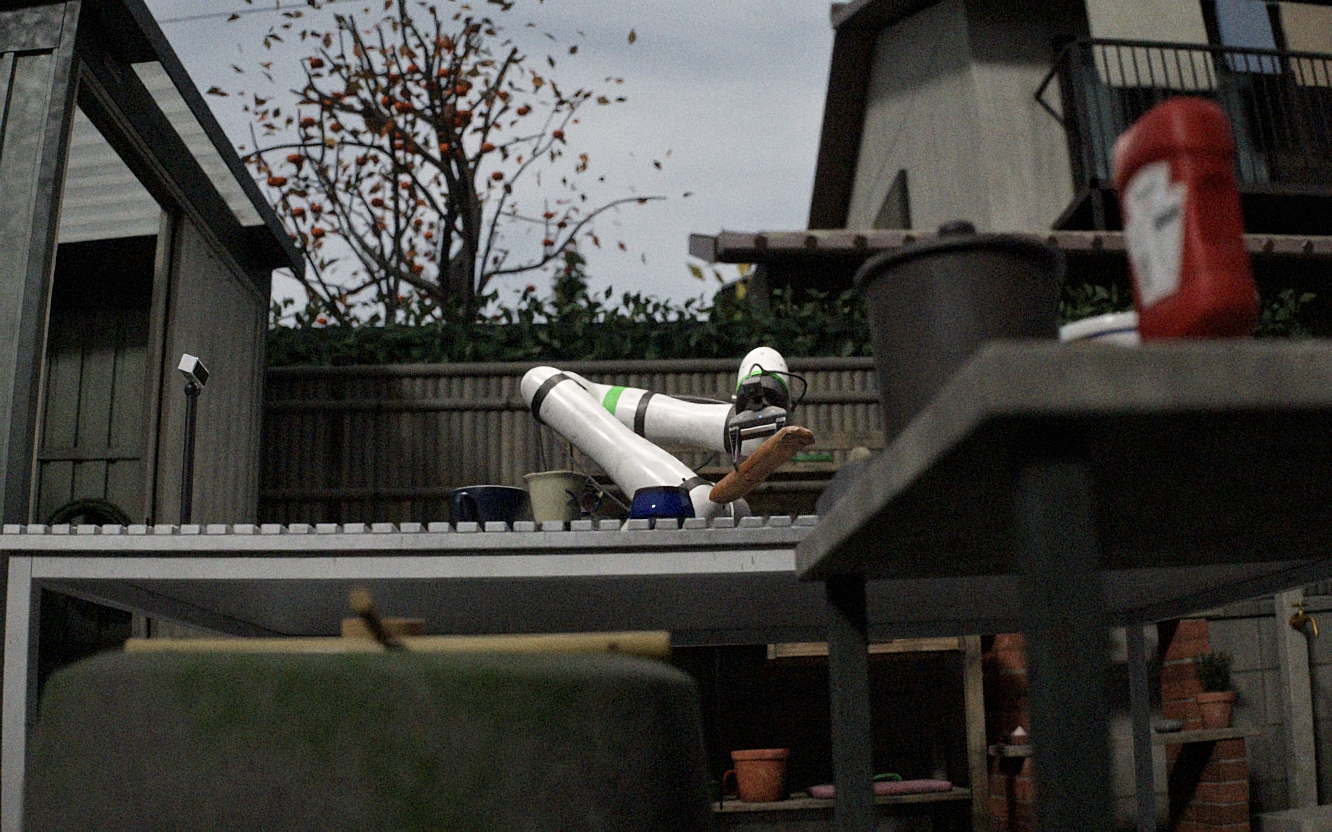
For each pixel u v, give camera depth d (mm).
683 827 726
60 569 1404
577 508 1500
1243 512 876
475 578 1431
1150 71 8320
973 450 633
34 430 2403
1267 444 645
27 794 704
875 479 818
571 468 2792
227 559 1418
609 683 713
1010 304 841
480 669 671
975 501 781
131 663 662
